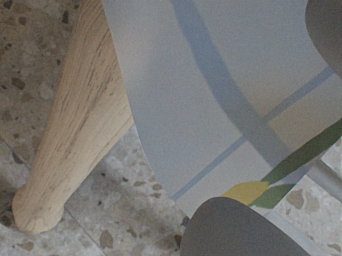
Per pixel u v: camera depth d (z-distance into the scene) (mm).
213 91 190
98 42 357
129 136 865
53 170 561
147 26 195
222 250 140
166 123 211
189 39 185
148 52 200
